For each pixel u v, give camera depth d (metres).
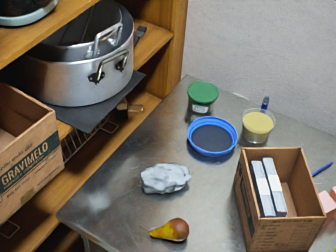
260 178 1.367
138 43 1.777
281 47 1.735
